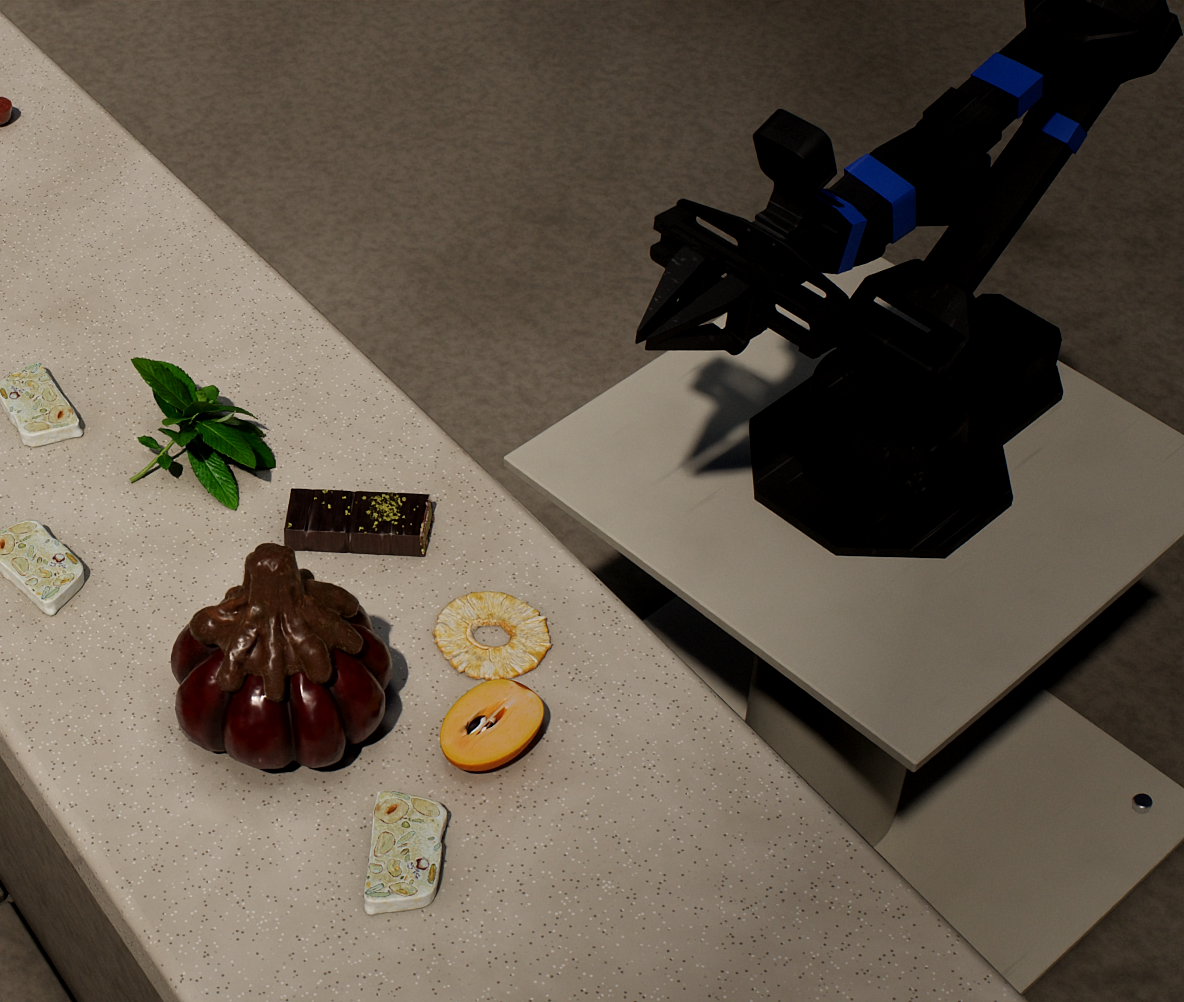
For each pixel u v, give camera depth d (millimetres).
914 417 1546
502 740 1352
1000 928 1773
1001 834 1847
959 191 1394
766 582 1561
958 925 1784
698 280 1369
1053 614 1491
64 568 1547
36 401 1692
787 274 1372
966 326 1508
